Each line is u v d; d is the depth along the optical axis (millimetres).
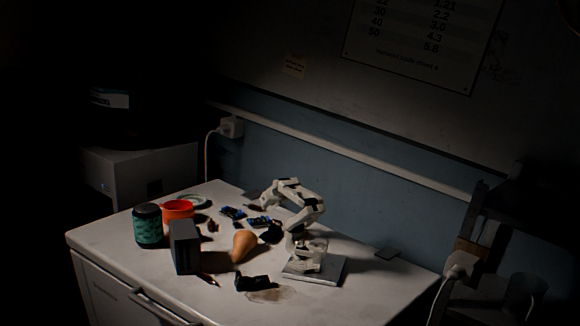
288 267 1284
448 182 1467
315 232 1501
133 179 1368
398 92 1373
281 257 1339
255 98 1521
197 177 1774
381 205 1575
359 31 1307
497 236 1507
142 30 1467
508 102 1301
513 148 1360
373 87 1386
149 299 1108
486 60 1261
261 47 1423
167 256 1178
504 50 1235
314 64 1402
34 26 1105
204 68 1523
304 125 1516
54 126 1341
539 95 1269
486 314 1368
